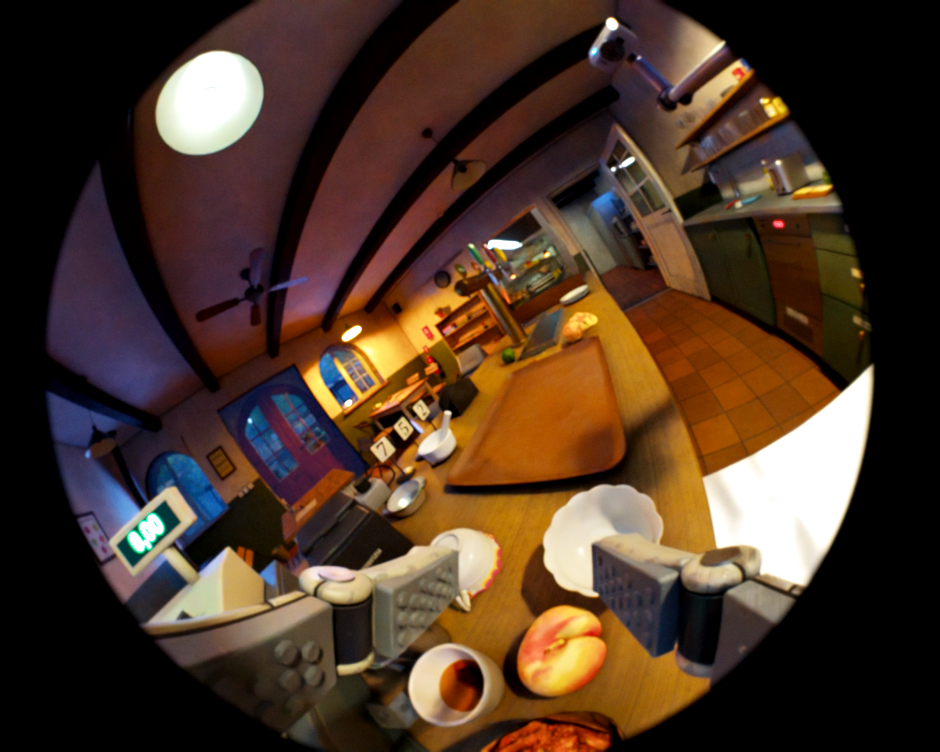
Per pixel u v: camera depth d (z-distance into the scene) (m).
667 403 0.232
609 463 0.225
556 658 0.056
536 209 1.161
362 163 1.226
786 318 0.389
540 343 0.806
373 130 0.973
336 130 0.728
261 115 0.411
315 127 0.691
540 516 0.230
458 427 0.652
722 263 0.893
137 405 0.821
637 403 0.279
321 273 2.314
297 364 3.215
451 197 2.518
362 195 1.586
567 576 0.121
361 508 0.281
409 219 2.496
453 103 1.011
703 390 0.886
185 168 0.310
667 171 1.391
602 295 0.906
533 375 0.642
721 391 0.760
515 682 0.057
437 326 4.361
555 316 1.032
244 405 2.519
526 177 2.543
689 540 0.088
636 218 2.118
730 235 0.652
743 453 0.441
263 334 2.401
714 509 0.114
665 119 0.768
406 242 3.074
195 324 1.182
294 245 1.400
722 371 0.833
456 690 0.053
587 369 0.467
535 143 1.822
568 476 0.238
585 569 0.128
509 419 0.504
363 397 4.185
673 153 1.058
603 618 0.081
